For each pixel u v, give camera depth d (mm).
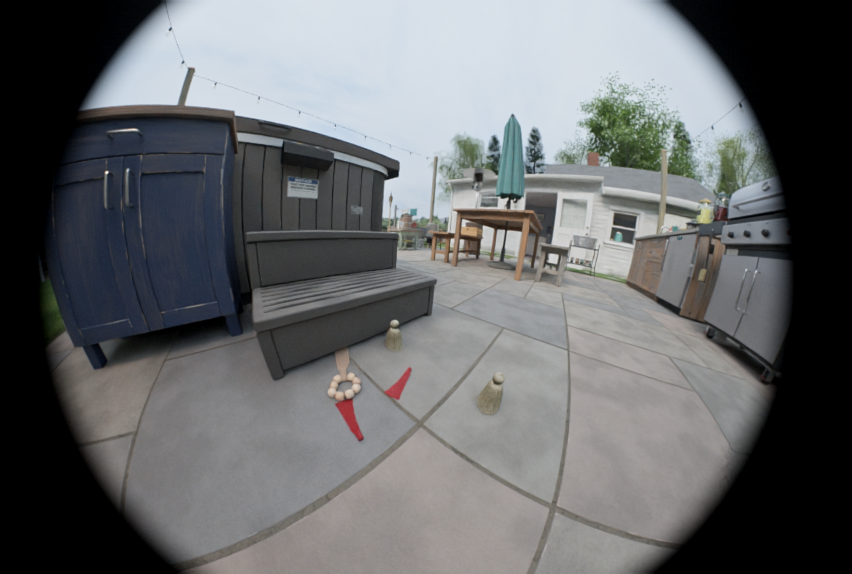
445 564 79
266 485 139
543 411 321
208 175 303
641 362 410
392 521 135
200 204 313
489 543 99
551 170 6725
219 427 192
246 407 259
